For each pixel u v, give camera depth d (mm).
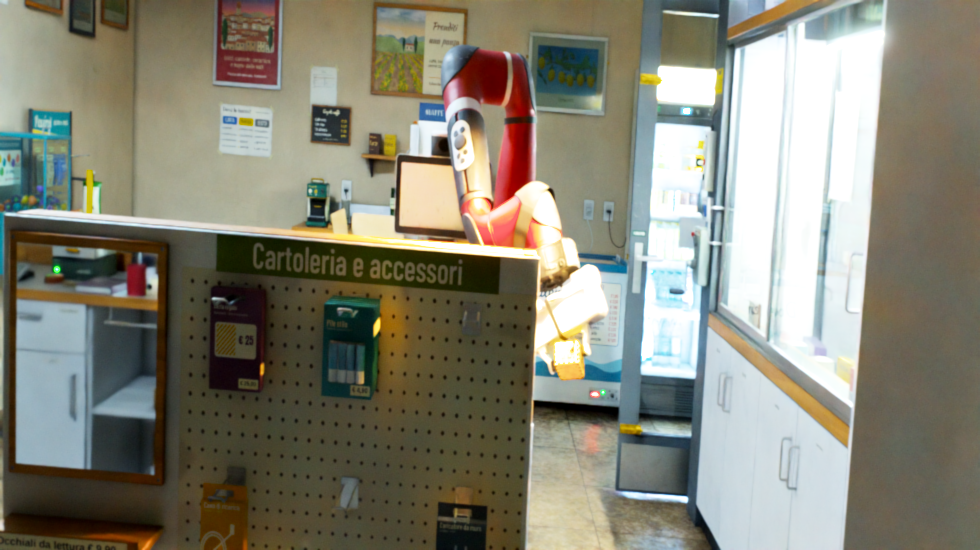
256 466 1610
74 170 6225
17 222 1584
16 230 1580
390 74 7127
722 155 4677
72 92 6142
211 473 1613
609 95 7114
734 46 4632
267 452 1608
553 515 4837
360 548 1619
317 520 1616
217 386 1572
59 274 1579
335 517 1615
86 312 1584
